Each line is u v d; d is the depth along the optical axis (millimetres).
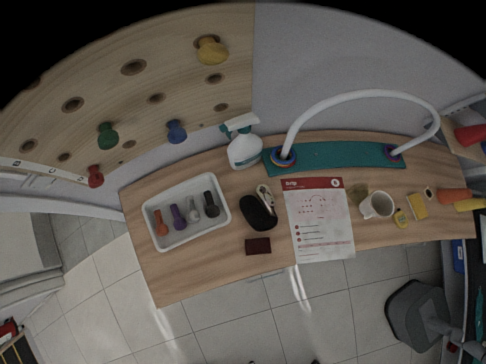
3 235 599
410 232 622
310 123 430
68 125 112
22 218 752
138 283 1421
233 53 94
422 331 1346
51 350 1596
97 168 290
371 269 1445
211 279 690
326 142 474
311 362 1749
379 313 1593
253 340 1650
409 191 549
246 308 1546
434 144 421
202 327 1591
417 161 482
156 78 111
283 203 593
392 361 1789
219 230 623
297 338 1657
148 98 155
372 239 642
